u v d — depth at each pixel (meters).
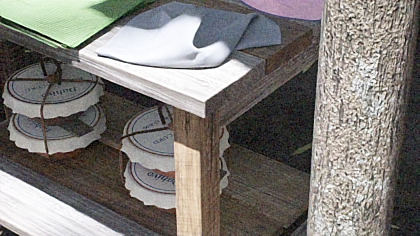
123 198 1.544
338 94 0.705
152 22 1.156
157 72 1.048
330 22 0.683
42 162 1.646
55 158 1.640
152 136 1.443
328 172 0.750
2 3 1.177
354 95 0.696
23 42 1.165
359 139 0.717
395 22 0.660
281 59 1.110
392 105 0.704
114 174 1.609
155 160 1.393
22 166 1.634
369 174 0.737
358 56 0.676
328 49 0.696
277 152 2.200
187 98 1.005
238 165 1.632
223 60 1.060
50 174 1.614
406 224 1.944
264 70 1.084
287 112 2.374
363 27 0.662
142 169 1.496
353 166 0.733
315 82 2.522
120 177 1.601
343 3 0.662
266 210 1.510
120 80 1.070
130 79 1.056
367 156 0.725
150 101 2.431
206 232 1.154
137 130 1.460
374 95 0.693
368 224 0.769
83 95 1.566
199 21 1.050
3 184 1.584
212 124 1.074
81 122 1.622
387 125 0.713
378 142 0.720
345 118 0.711
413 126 2.306
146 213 1.505
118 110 1.813
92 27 1.136
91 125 1.624
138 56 1.062
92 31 1.124
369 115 0.703
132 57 1.064
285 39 1.125
